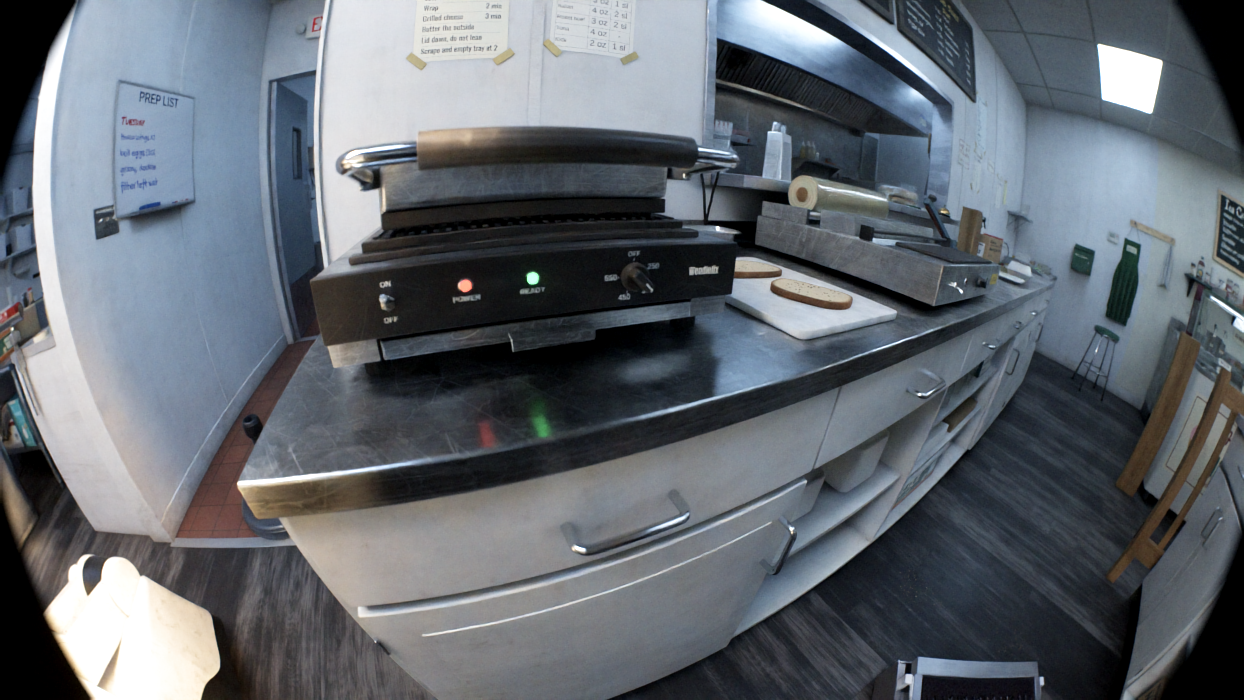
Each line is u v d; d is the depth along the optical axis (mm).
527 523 311
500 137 231
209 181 1213
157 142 685
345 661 628
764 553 548
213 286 1349
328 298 271
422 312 315
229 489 1032
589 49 791
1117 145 1341
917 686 477
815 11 998
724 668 763
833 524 766
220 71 1031
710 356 407
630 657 524
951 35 1311
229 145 1357
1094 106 1334
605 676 529
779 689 683
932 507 1210
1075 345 2298
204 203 1196
